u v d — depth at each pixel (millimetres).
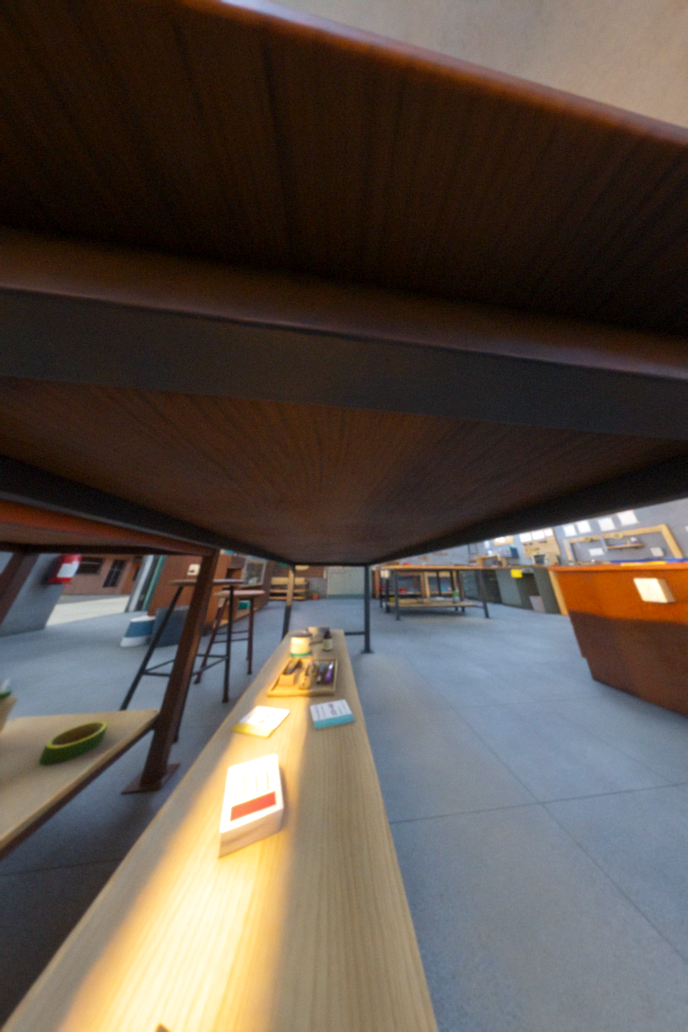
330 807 381
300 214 61
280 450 178
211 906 266
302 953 234
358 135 50
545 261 70
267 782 396
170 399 126
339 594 4835
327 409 133
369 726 802
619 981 299
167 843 329
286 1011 203
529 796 550
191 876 293
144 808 518
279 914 260
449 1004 283
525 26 639
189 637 706
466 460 192
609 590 1121
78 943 239
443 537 568
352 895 276
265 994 211
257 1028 195
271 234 65
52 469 212
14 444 171
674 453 180
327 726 578
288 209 60
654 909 364
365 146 51
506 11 622
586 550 3283
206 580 775
